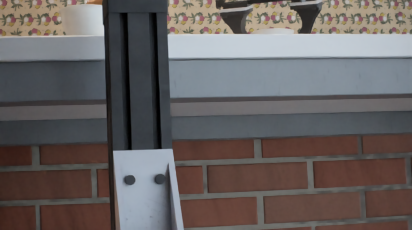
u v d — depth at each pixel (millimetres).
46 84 1046
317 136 1874
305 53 1105
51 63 1050
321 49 1110
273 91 1102
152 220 864
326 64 1120
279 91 1103
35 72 1045
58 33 1825
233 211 1970
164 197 869
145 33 891
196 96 1081
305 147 2024
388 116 1891
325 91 1116
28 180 1876
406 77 1140
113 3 886
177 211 840
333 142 2040
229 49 1086
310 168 2021
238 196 1976
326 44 1112
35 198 1875
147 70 887
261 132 1830
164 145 882
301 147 2022
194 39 1078
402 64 1141
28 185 1875
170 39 1072
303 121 1851
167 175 872
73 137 1751
